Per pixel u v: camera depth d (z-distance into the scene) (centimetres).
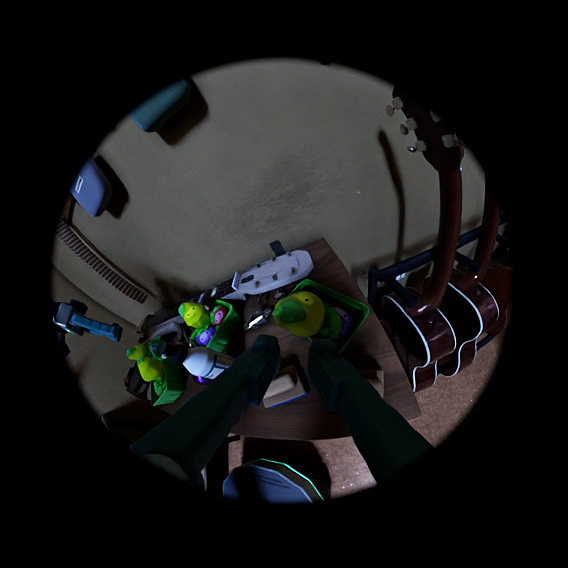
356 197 30.2
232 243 37.6
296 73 10.5
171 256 38.1
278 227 35.4
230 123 17.4
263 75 10.7
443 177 12.8
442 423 26.2
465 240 20.6
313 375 7.7
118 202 22.8
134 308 57.3
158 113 9.7
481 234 17.5
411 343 31.2
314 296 14.5
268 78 11.2
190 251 37.8
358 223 35.6
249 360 7.2
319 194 29.7
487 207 12.9
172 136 16.7
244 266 44.1
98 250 30.5
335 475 31.4
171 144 17.8
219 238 36.1
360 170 25.3
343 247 41.4
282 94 14.0
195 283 47.7
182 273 43.6
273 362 8.0
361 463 32.0
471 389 26.7
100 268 29.8
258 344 8.3
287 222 34.6
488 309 17.5
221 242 37.0
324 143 21.4
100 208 18.1
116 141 12.2
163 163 20.2
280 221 34.3
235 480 28.3
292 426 12.6
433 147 10.7
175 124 15.0
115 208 23.5
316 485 24.7
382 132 18.3
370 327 17.1
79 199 13.3
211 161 22.4
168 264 40.2
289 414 13.9
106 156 13.4
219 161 22.7
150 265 39.4
